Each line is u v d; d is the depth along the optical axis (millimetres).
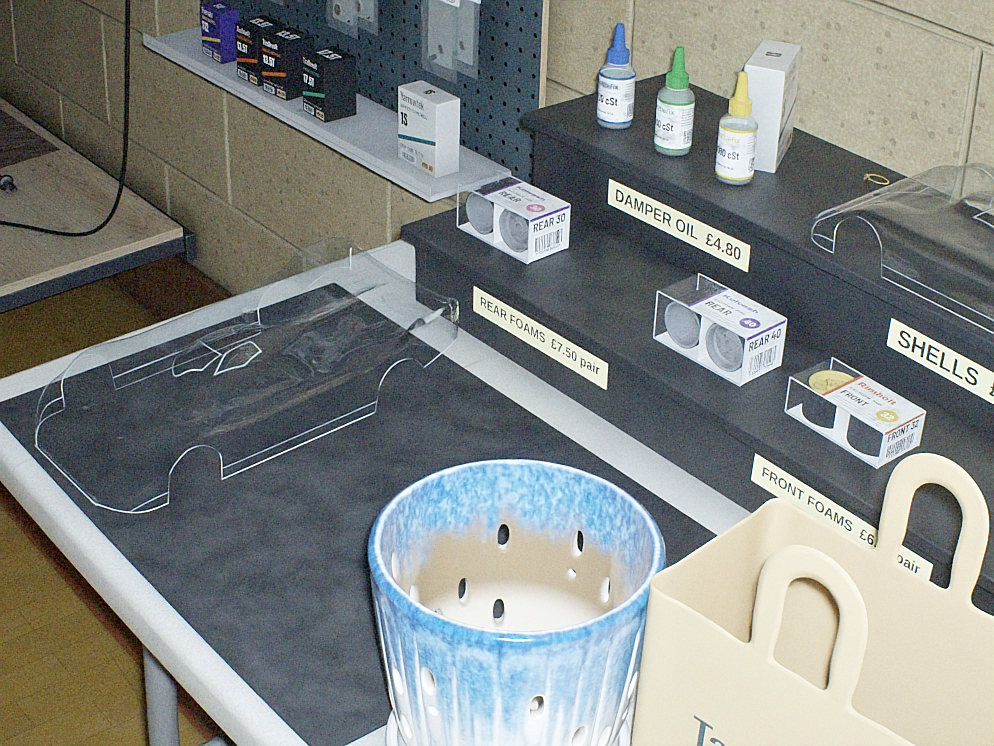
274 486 1181
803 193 1310
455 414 1274
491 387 1310
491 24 1844
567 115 1445
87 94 2909
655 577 810
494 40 1849
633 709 983
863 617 696
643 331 1251
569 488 920
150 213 2727
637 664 852
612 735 877
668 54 1665
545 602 958
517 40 1816
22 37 3097
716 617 876
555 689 810
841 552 847
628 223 1388
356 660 1014
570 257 1360
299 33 2086
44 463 1197
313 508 1158
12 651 2089
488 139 1920
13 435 1232
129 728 1972
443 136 1857
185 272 2742
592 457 1225
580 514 923
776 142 1329
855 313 1206
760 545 882
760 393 1174
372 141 1972
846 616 704
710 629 779
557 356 1299
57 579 2232
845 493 1067
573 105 1467
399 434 1247
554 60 1816
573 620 953
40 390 1289
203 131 2570
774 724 766
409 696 849
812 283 1234
